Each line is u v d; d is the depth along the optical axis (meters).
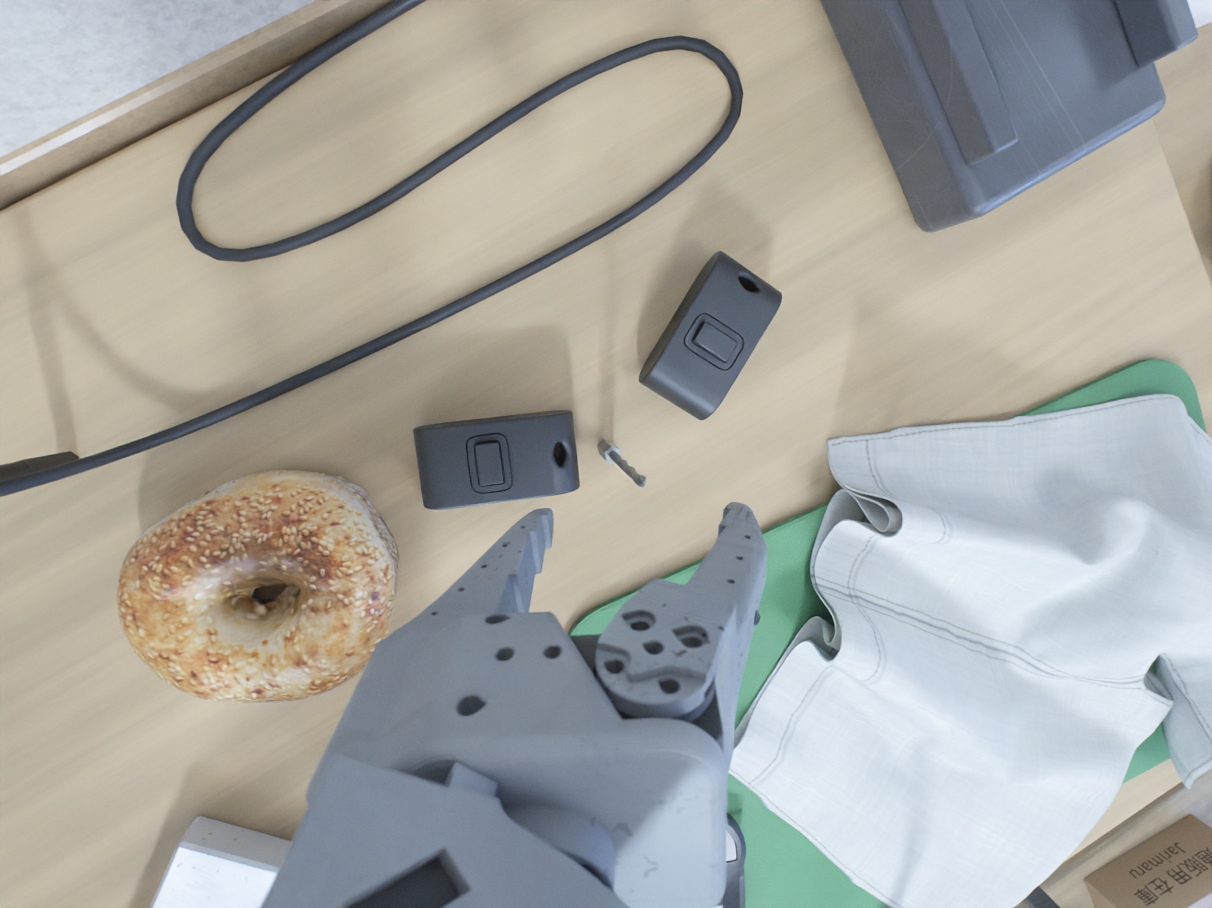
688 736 0.088
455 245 0.245
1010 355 0.287
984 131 0.216
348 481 0.240
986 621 0.293
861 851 0.289
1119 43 0.235
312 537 0.217
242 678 0.219
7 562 0.234
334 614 0.219
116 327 0.230
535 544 0.168
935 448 0.280
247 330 0.237
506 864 0.078
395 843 0.075
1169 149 0.344
